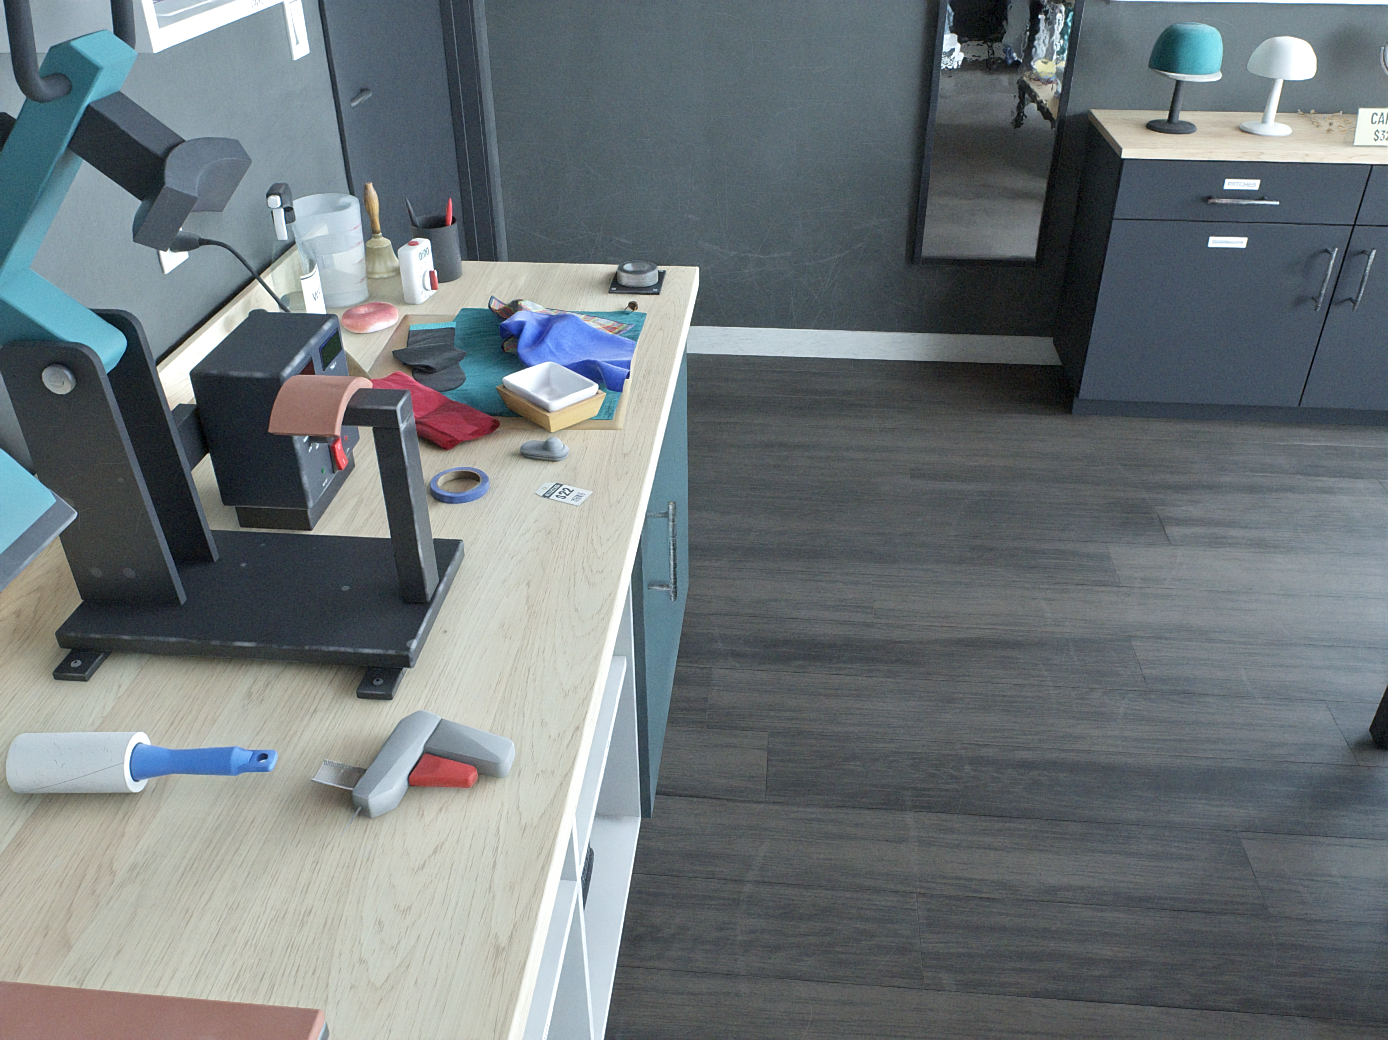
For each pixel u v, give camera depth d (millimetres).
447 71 3146
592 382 1581
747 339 3666
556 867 953
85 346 1044
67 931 886
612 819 1896
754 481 3025
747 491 2982
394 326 1882
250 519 1363
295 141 2048
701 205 3461
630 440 1547
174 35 1083
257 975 852
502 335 1784
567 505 1408
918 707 2280
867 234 3461
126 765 983
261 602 1191
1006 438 3213
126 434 1092
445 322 1886
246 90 1857
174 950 871
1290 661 2388
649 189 3450
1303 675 2350
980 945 1810
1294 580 2631
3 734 1073
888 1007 1720
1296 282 2992
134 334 1111
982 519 2860
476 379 1708
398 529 1141
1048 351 3592
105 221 1493
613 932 1708
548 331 1766
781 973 1771
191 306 1719
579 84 3305
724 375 3569
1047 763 2146
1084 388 3208
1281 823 2016
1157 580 2635
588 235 3544
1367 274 2920
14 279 1056
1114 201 2946
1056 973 1766
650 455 1512
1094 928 1835
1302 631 2472
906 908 1872
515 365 1748
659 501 1822
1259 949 1798
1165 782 2102
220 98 1775
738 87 3269
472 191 3332
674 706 2288
